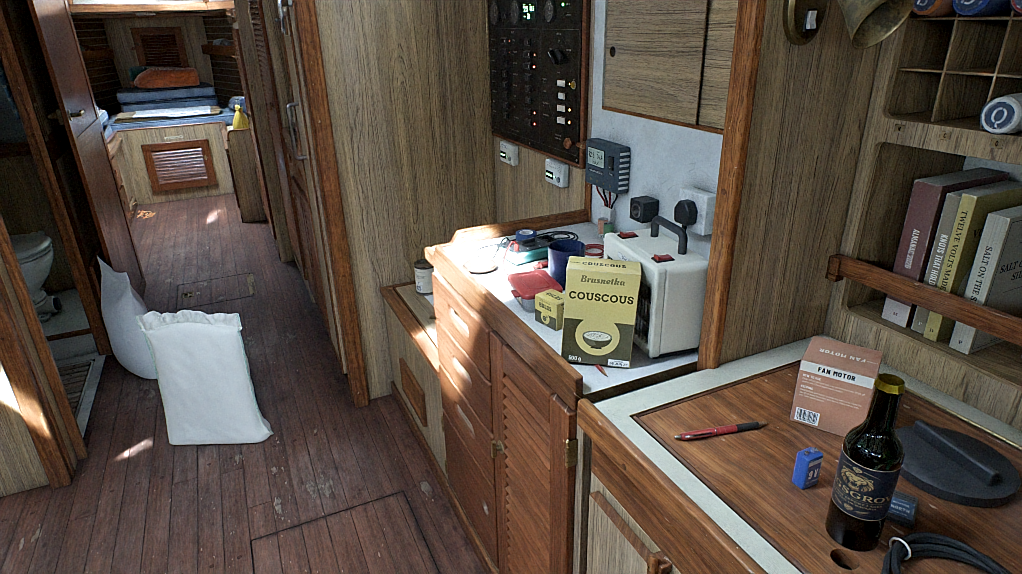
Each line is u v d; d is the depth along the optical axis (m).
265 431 2.171
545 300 1.127
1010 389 0.835
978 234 0.892
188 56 5.693
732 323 0.989
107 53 5.052
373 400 2.375
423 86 2.044
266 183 3.616
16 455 1.915
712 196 1.236
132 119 4.844
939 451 0.774
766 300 1.004
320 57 1.849
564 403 0.994
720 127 1.223
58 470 1.950
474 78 2.107
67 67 2.640
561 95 1.679
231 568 1.662
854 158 0.973
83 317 2.830
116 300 2.457
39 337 1.912
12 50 2.236
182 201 5.098
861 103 0.936
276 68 2.706
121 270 2.890
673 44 1.286
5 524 1.831
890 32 0.756
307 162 2.140
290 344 2.802
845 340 1.058
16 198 2.917
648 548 0.850
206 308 3.178
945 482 0.724
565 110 1.681
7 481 1.930
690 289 0.978
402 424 2.230
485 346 1.265
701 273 0.972
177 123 4.957
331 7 1.846
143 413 2.335
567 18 1.590
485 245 1.559
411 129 2.078
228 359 2.028
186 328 1.987
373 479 1.968
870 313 1.043
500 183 2.234
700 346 1.007
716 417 0.879
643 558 0.833
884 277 0.955
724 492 0.742
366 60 1.940
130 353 2.510
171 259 3.851
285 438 2.173
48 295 3.073
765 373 0.981
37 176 2.922
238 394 2.080
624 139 1.495
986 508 0.708
